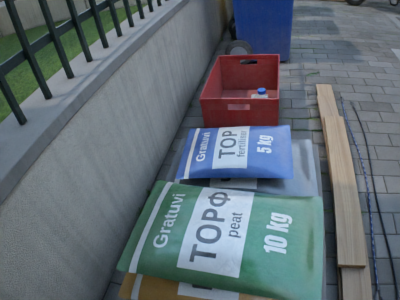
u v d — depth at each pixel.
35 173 0.619
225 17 2.722
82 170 0.795
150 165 1.242
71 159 0.747
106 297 0.890
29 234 0.596
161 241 0.692
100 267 0.882
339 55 2.013
